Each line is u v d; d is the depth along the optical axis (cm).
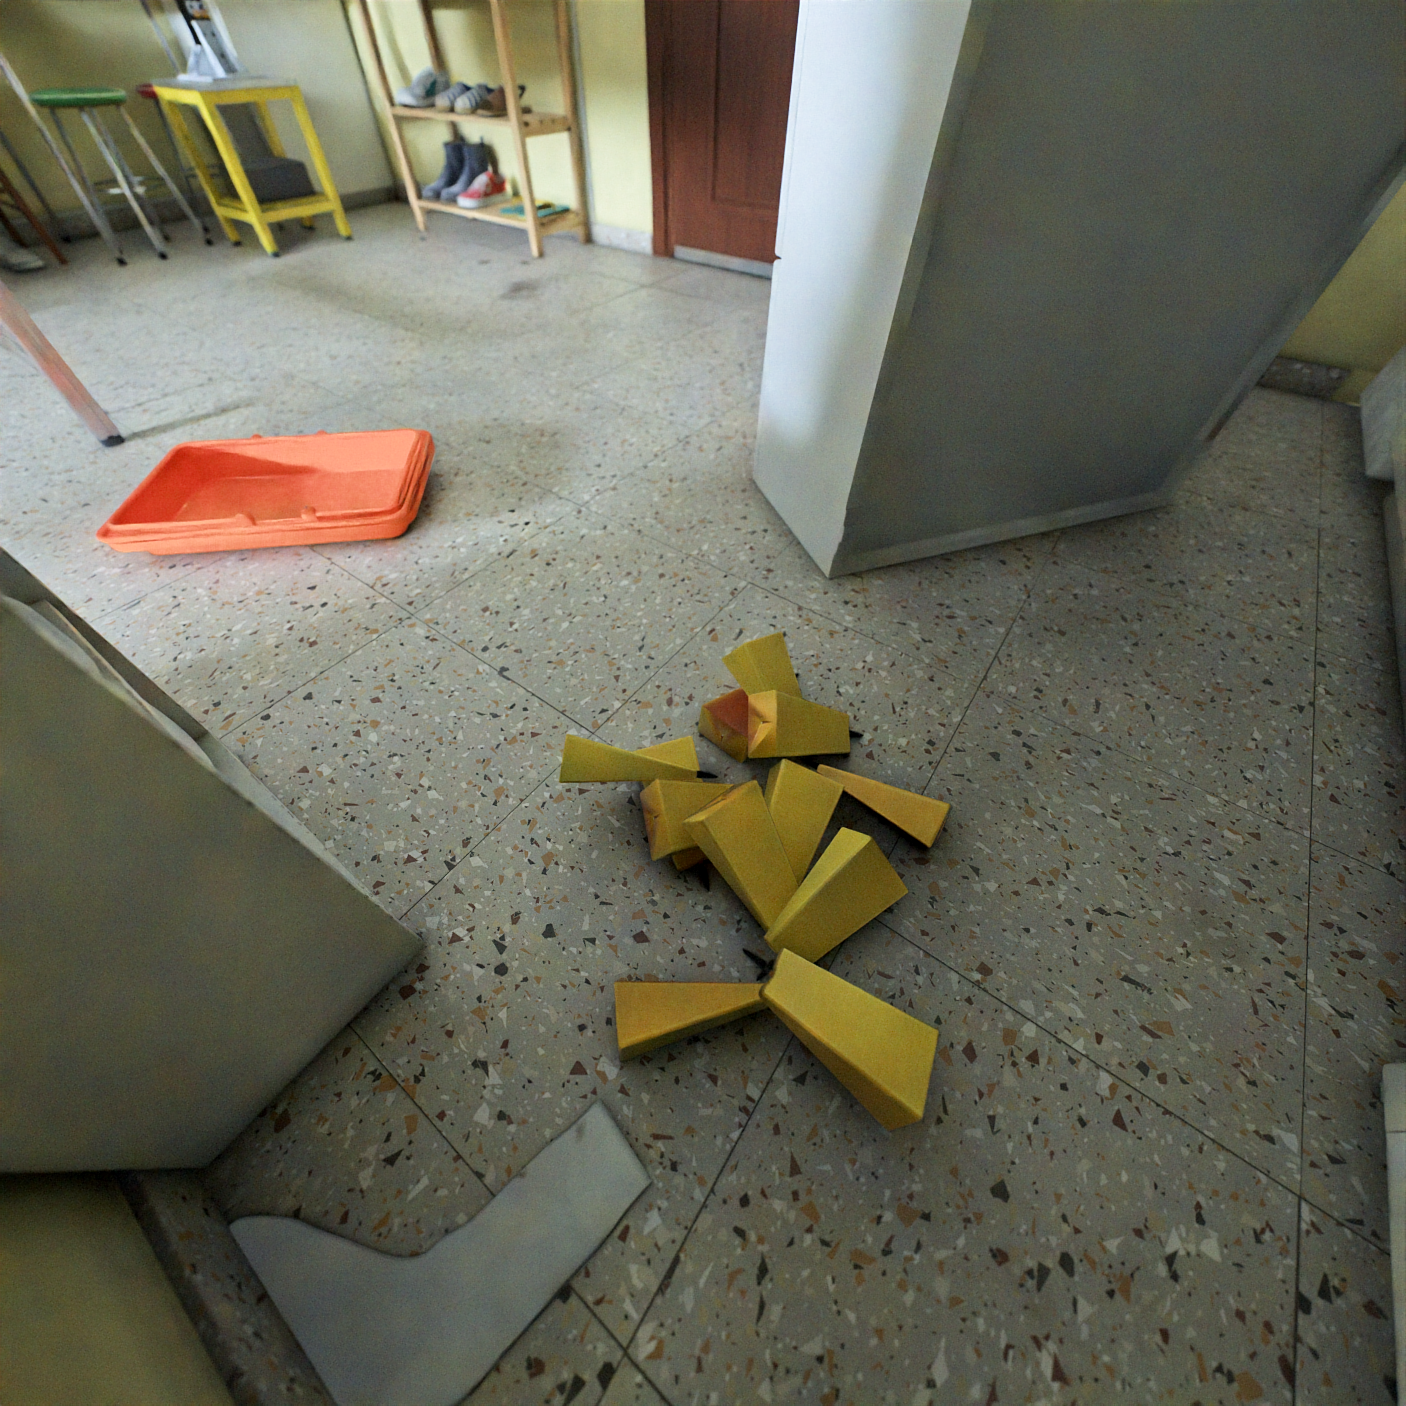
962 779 72.4
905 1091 45.8
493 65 220.5
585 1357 41.1
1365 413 129.3
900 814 62.1
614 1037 54.0
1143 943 59.7
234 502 111.8
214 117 194.1
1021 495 100.6
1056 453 95.6
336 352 162.2
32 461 122.2
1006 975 57.6
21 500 112.5
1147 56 57.6
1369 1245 45.1
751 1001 50.9
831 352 81.2
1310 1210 46.4
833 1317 42.4
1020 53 54.2
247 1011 43.2
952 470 91.1
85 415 120.5
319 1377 40.2
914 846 66.5
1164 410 96.0
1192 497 115.5
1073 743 76.1
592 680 82.9
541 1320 42.2
